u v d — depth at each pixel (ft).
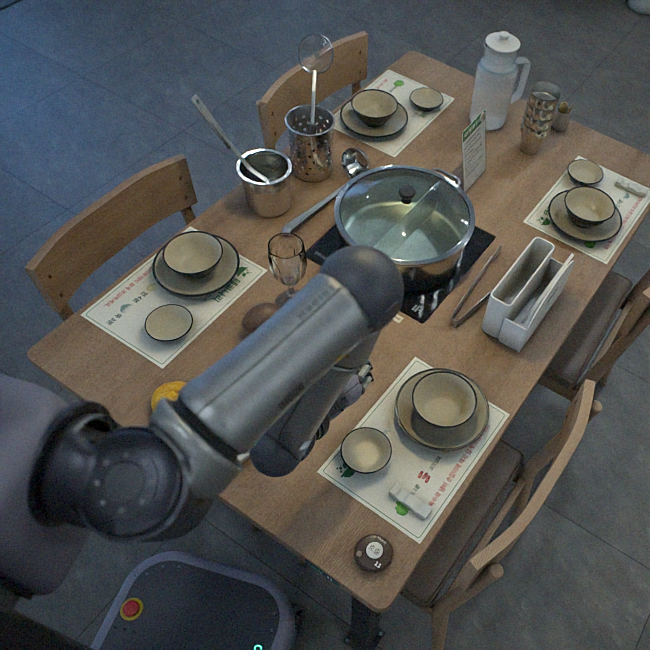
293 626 4.617
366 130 4.988
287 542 3.196
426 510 3.295
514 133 5.150
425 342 3.940
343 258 2.001
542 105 4.598
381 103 5.061
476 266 4.321
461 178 4.801
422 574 4.079
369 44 9.994
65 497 1.744
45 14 9.768
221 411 1.807
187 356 3.752
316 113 4.499
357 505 3.330
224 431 1.810
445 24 10.486
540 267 3.898
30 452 1.712
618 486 6.152
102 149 8.206
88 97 8.757
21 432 1.710
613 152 5.113
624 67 10.190
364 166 4.690
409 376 3.793
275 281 4.115
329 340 1.950
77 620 5.137
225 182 8.045
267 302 3.802
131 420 3.498
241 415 1.836
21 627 1.685
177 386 3.505
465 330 4.015
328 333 1.944
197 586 4.570
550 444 4.135
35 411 1.755
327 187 4.635
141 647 4.326
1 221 7.404
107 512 1.716
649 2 10.951
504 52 4.582
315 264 4.221
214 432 1.802
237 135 8.559
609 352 4.594
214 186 7.990
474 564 2.985
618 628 5.425
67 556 2.018
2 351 6.452
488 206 4.655
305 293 1.981
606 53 10.376
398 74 5.473
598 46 10.474
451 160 4.906
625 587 5.622
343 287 1.967
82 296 6.904
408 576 3.152
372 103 5.065
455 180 4.783
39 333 6.603
